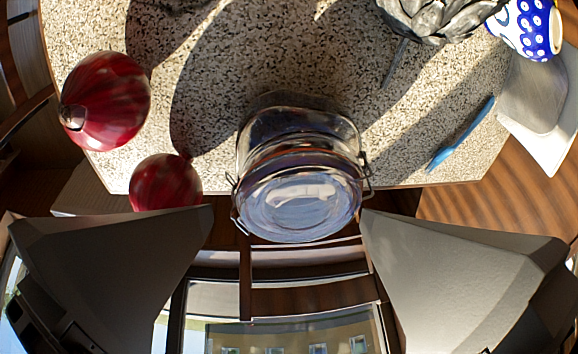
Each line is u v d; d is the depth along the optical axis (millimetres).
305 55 140
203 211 84
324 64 145
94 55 76
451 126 187
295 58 141
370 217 77
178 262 65
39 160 956
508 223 273
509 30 59
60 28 76
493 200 335
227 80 150
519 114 121
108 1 81
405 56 136
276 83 155
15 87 135
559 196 115
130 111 100
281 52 137
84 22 85
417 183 258
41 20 57
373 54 137
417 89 157
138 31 108
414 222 52
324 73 150
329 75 152
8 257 438
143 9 97
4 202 572
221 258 723
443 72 141
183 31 117
